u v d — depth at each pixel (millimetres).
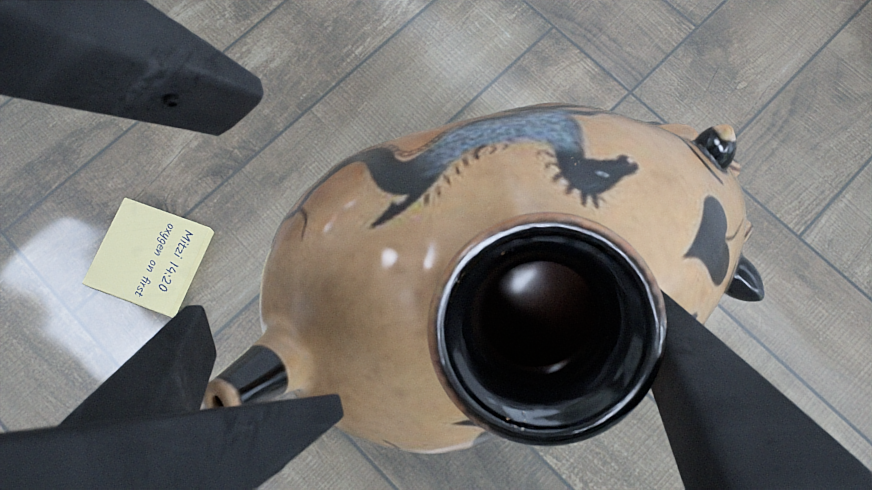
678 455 143
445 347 147
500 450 555
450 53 644
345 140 621
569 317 245
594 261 148
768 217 605
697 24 652
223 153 618
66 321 580
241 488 99
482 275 150
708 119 628
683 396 139
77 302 584
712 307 201
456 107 630
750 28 652
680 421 141
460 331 151
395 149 193
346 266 177
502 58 643
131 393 140
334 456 554
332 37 647
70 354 573
